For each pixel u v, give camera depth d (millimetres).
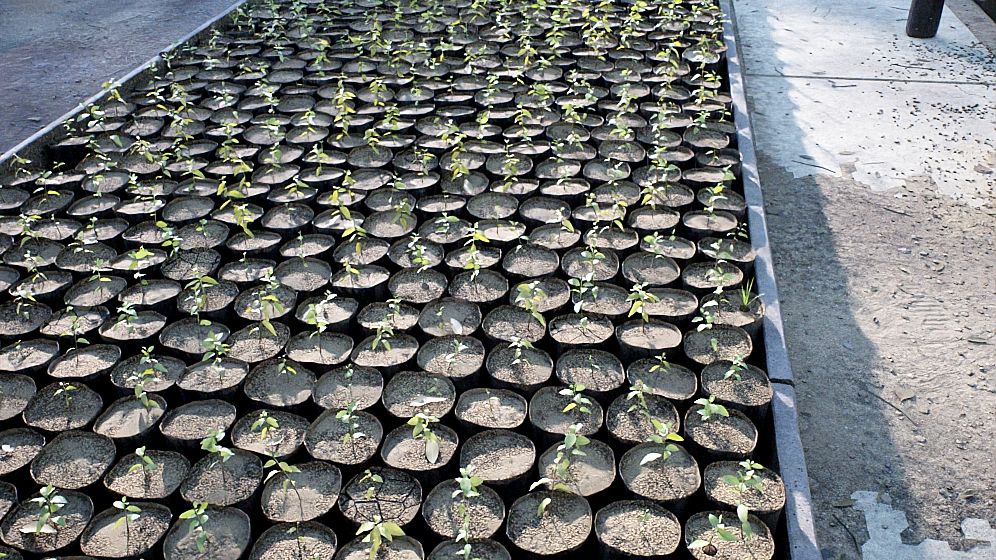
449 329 1741
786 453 1487
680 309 1780
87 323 1778
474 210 2157
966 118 3059
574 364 1631
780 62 3595
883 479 1621
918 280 2184
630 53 3172
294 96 2831
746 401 1542
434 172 2331
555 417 1515
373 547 1239
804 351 1951
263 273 1927
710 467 1408
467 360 1647
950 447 1686
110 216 2203
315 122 2672
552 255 1964
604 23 3402
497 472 1407
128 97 2885
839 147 2877
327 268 1946
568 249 1989
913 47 3719
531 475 1413
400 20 3468
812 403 1802
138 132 2624
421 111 2721
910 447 1688
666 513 1318
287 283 1899
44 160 2566
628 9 3610
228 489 1383
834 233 2392
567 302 1812
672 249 1997
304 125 2607
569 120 2650
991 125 3002
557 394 1556
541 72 2994
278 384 1610
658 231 2051
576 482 1396
